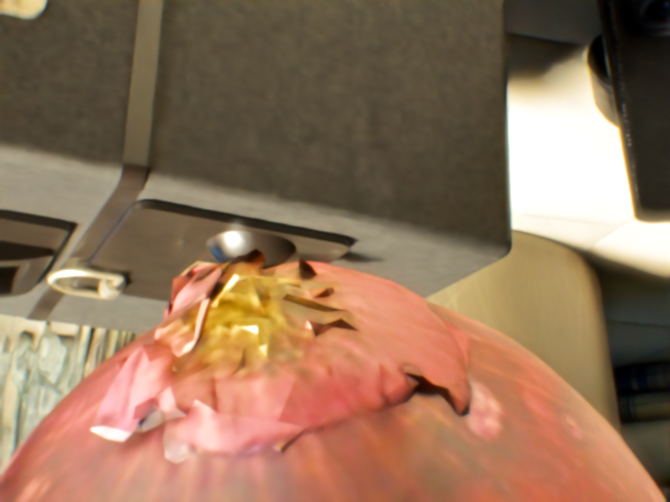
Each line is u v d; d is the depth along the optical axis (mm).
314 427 72
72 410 87
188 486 72
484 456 77
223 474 71
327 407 73
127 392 76
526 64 288
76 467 79
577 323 407
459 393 79
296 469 71
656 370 599
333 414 73
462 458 75
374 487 71
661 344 567
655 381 598
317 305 78
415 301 87
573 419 89
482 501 74
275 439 71
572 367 393
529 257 404
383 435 73
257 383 73
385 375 76
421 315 85
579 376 394
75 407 87
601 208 385
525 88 301
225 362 75
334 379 74
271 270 86
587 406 98
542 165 351
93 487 77
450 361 82
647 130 277
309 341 75
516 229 408
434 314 88
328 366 74
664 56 243
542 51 281
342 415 73
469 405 80
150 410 74
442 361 81
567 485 80
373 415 74
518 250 403
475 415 79
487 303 386
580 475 82
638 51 241
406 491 72
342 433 72
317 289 81
